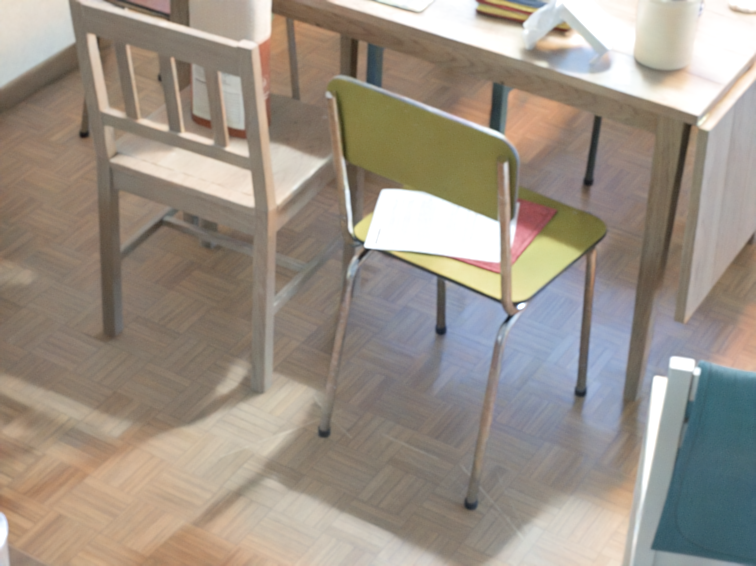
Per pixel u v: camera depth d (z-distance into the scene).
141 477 3.371
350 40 4.456
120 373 3.634
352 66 4.508
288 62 4.787
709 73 3.257
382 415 3.556
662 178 3.286
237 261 3.988
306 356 3.707
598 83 3.205
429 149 2.983
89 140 4.407
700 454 2.388
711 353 3.770
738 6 3.473
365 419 3.543
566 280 3.976
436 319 3.775
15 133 4.424
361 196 3.740
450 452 3.469
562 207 3.400
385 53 4.852
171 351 3.703
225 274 3.943
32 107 4.536
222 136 3.281
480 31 3.357
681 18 3.191
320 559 3.206
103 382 3.607
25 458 3.401
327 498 3.344
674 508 2.455
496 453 3.472
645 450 3.019
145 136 3.382
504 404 3.600
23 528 3.238
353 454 3.453
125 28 3.199
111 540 3.223
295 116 3.652
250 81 3.127
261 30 3.436
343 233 3.258
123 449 3.437
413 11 3.417
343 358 3.706
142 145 3.533
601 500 3.368
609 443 3.509
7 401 3.543
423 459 3.449
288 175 3.458
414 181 3.065
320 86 4.681
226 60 3.124
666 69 3.257
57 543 3.210
